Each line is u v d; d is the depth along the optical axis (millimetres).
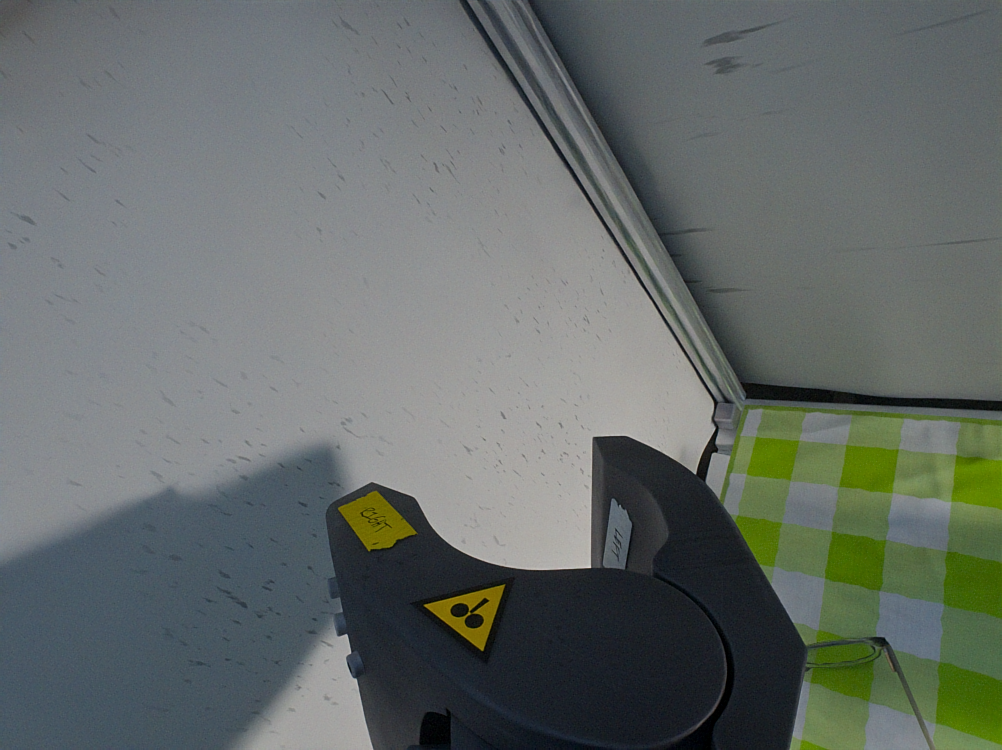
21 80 181
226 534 235
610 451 192
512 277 351
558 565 389
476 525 332
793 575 471
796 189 367
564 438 401
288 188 250
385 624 125
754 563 133
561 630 119
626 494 176
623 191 404
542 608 124
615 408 440
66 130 189
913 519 446
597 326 431
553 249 391
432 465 306
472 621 122
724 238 432
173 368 216
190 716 223
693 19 306
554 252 392
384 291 289
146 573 214
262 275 239
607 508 189
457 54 318
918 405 1270
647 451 191
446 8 309
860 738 394
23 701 184
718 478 551
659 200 426
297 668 260
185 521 223
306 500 259
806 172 354
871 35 279
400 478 292
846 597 443
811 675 428
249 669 243
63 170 188
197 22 220
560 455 400
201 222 221
